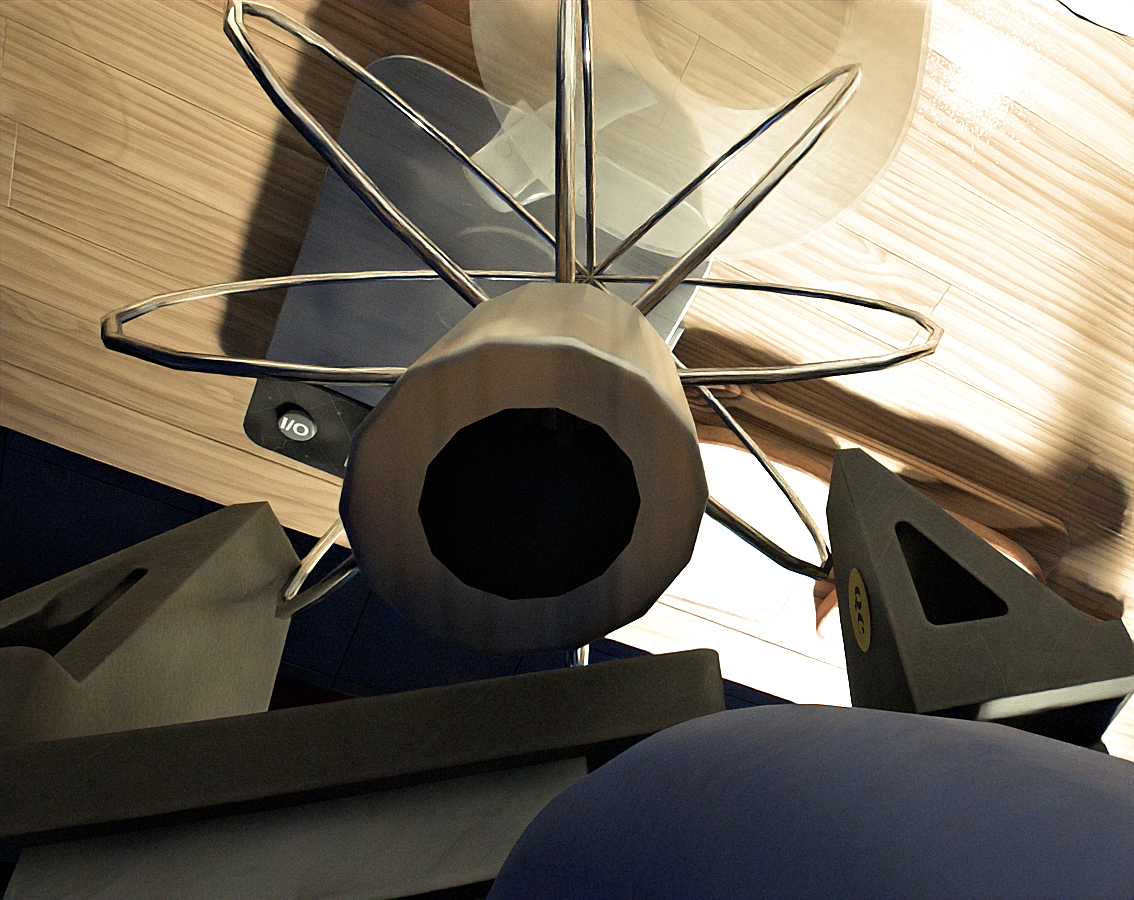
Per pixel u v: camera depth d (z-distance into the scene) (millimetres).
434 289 376
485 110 339
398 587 50
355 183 78
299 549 1621
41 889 58
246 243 383
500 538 69
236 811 63
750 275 402
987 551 119
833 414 442
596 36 346
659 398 52
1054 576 506
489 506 73
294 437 408
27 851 59
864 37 351
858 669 127
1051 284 410
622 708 70
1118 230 398
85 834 60
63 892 58
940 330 126
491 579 62
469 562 63
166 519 1571
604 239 368
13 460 1494
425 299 378
